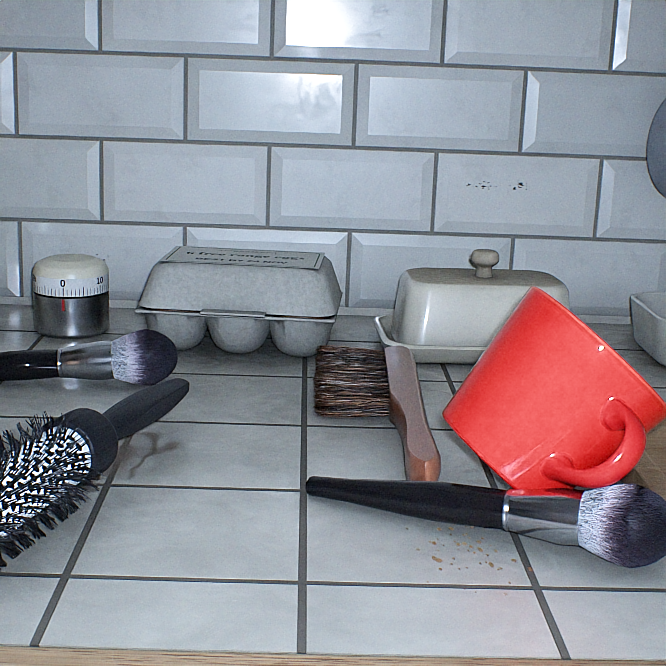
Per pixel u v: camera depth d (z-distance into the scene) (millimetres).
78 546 527
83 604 472
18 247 997
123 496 587
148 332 774
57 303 883
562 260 1007
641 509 512
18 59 955
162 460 640
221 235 996
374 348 900
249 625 461
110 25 947
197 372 815
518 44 958
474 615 476
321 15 948
